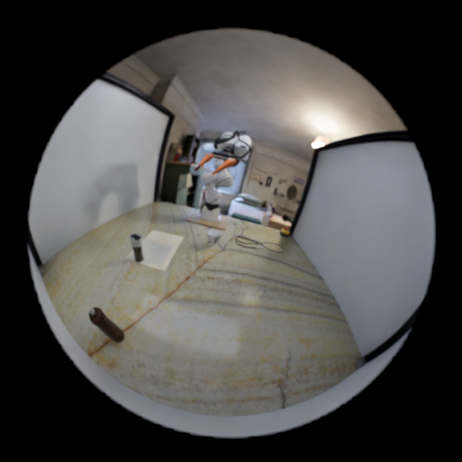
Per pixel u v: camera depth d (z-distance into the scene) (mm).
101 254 354
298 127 1624
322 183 804
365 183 369
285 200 4057
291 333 301
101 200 483
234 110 1686
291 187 3840
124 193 694
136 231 608
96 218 471
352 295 359
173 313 298
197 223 918
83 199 330
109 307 206
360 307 280
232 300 406
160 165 998
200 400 85
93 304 173
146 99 376
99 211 487
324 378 110
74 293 141
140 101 359
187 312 318
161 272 427
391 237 208
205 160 458
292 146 2743
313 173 938
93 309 102
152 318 255
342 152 527
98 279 256
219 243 746
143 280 360
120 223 621
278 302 430
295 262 747
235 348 244
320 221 794
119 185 613
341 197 582
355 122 582
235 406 78
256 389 128
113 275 310
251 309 384
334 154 622
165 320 267
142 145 669
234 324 319
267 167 3639
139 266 407
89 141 210
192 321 295
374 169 283
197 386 121
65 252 211
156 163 966
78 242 313
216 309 357
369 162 308
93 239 395
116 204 640
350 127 751
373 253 304
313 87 479
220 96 1228
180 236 701
